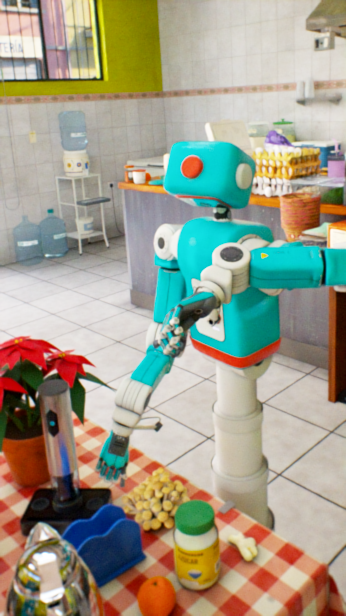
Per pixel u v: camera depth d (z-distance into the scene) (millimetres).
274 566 944
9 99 5452
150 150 6806
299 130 5583
